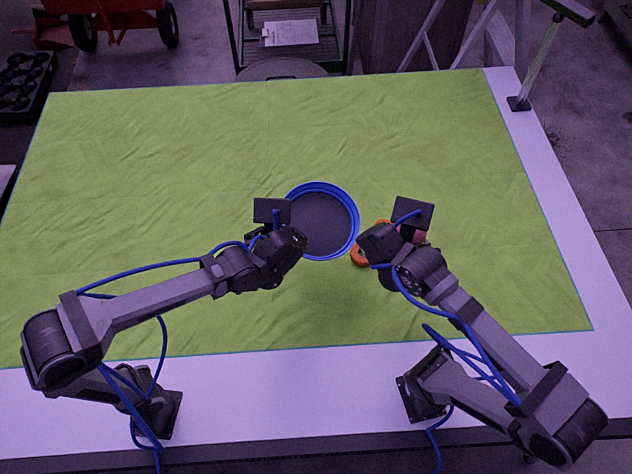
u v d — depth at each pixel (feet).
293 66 6.400
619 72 8.632
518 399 1.912
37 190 4.296
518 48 5.237
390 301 3.582
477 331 2.063
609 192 7.108
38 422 3.162
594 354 3.319
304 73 6.291
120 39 8.542
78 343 1.966
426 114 4.722
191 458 3.019
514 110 4.691
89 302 2.092
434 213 4.034
